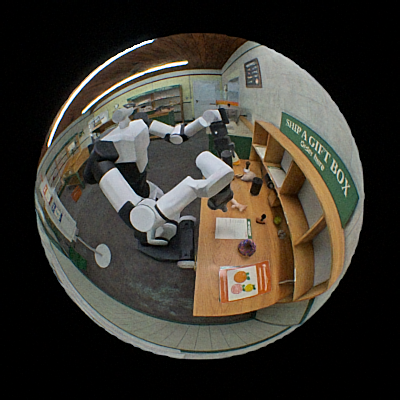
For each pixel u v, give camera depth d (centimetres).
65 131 151.3
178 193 37.0
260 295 42.3
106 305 37.8
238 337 23.6
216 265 58.8
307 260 33.7
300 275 29.8
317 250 32.3
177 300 95.2
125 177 53.6
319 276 19.9
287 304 32.5
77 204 190.2
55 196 40.4
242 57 58.7
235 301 41.9
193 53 90.4
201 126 61.9
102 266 109.1
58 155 164.8
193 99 391.8
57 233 102.0
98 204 188.7
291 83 25.6
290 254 55.5
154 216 33.7
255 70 59.2
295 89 27.0
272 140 69.7
